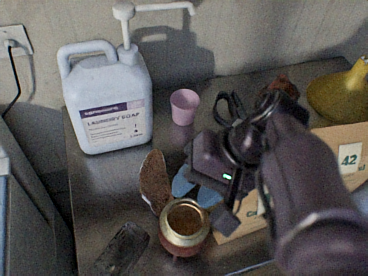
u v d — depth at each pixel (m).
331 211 0.164
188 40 0.846
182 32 0.819
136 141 0.767
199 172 0.394
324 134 0.589
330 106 0.873
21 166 0.864
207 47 0.885
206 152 0.375
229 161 0.371
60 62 0.592
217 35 0.863
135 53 0.619
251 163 0.374
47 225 1.014
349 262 0.145
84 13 0.699
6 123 0.877
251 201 0.543
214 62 0.939
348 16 0.960
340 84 0.864
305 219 0.170
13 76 0.768
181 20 0.790
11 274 0.637
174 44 0.842
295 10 0.878
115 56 0.620
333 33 0.999
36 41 0.716
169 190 0.699
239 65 0.982
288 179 0.216
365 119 0.867
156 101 0.889
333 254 0.149
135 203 0.691
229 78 0.966
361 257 0.147
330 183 0.192
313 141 0.235
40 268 0.840
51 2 0.659
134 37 0.787
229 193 0.347
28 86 0.804
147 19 0.759
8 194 0.733
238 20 0.845
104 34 0.755
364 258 0.147
